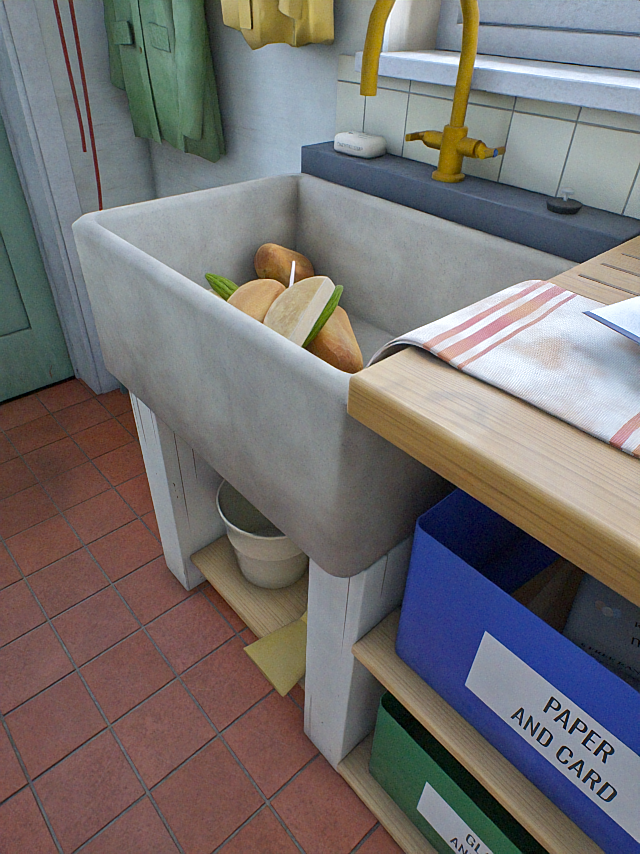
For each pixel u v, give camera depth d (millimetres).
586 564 337
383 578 708
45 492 1584
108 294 822
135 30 1274
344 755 997
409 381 433
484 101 847
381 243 947
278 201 1038
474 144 832
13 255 1701
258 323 585
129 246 744
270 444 626
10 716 1100
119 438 1772
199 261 988
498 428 389
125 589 1335
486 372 439
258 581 1191
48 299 1835
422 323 950
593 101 715
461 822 779
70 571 1372
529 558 865
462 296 866
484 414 402
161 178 1679
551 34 875
